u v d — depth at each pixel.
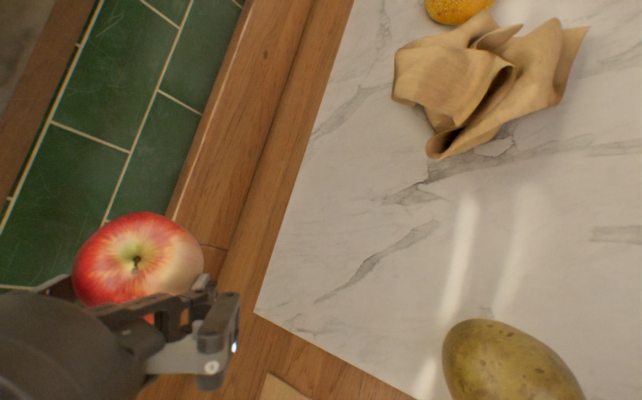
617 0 0.294
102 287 0.213
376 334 0.324
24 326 0.106
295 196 0.432
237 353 0.412
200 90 0.430
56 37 0.315
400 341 0.310
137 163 0.386
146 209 0.400
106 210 0.368
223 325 0.164
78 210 0.349
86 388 0.106
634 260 0.240
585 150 0.275
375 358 0.318
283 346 0.379
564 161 0.280
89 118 0.345
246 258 0.449
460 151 0.320
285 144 0.471
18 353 0.096
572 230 0.264
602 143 0.270
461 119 0.266
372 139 0.392
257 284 0.426
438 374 0.286
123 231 0.232
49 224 0.332
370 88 0.415
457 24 0.364
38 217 0.325
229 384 0.405
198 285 0.222
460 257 0.303
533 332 0.259
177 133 0.416
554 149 0.287
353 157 0.399
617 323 0.235
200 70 0.427
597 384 0.232
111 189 0.369
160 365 0.152
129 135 0.375
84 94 0.339
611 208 0.255
